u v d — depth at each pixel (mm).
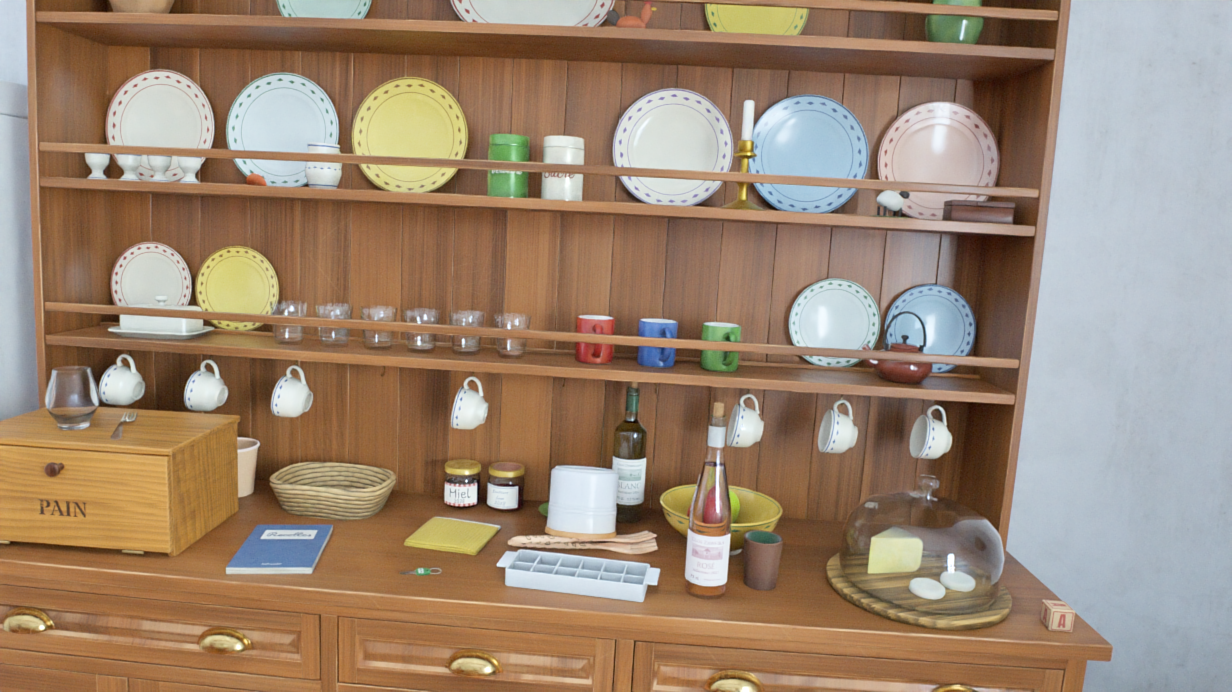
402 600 1361
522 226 1797
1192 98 1690
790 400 1815
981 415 1717
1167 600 1839
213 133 1782
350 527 1653
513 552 1493
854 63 1615
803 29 1708
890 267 1763
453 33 1545
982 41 1690
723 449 1839
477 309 1828
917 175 1718
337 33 1588
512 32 1526
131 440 1454
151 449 1417
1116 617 1851
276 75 1766
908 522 1837
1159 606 1842
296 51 1774
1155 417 1785
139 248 1840
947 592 1429
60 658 1444
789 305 1787
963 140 1709
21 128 1757
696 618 1339
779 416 1821
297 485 1675
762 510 1698
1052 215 1740
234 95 1795
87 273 1781
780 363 1757
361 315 1845
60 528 1439
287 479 1781
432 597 1363
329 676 1416
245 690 1431
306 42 1682
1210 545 1816
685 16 1718
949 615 1349
